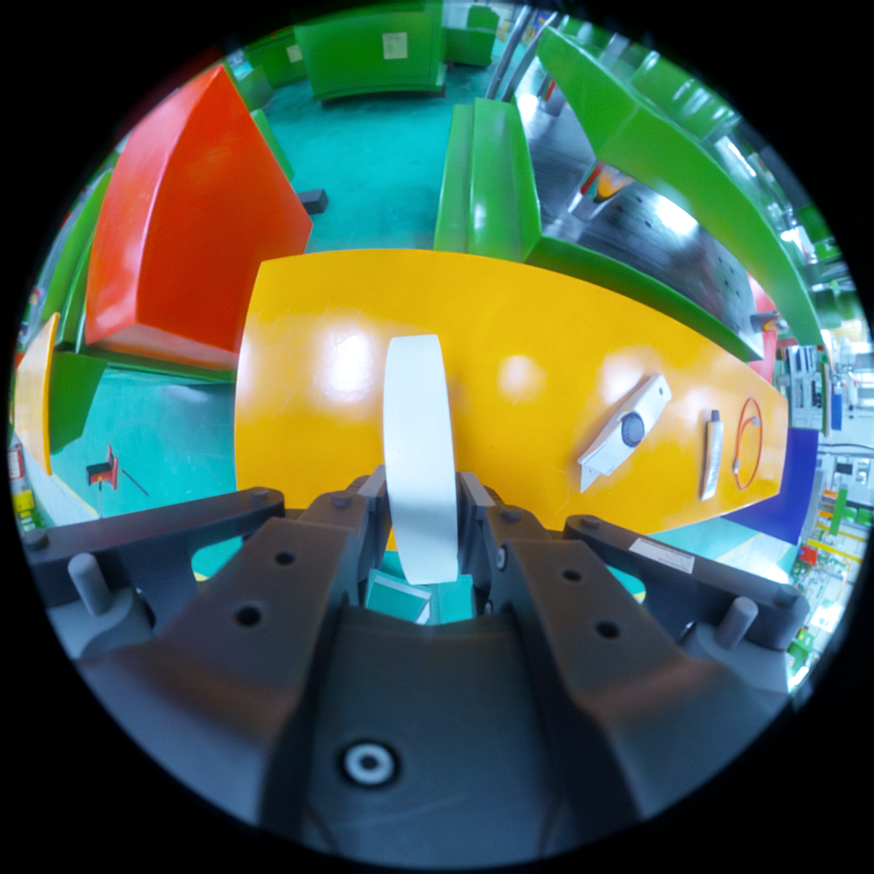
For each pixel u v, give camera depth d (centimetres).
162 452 88.0
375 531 6.0
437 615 77.8
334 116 75.3
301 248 58.2
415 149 85.2
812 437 37.6
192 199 16.1
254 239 37.0
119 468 80.9
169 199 11.9
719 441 18.7
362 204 87.5
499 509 5.7
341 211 87.0
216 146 12.8
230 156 17.3
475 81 76.4
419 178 87.9
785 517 50.6
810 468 37.8
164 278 18.7
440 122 83.0
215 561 95.1
